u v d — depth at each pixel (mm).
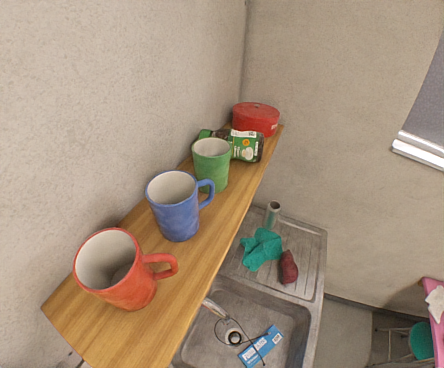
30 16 98
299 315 683
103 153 247
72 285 211
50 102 154
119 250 224
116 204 299
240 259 805
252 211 1031
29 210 157
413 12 328
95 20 161
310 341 536
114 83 226
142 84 275
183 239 295
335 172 752
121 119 260
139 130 304
